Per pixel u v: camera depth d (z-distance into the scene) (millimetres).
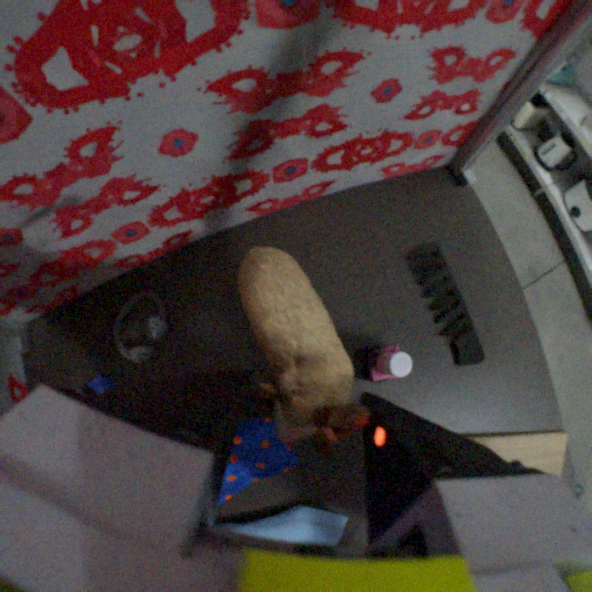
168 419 55
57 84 86
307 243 307
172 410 60
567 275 1264
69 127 109
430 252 299
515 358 282
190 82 122
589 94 991
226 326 289
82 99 99
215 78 126
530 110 1138
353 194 320
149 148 155
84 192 159
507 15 115
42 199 141
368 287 298
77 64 83
